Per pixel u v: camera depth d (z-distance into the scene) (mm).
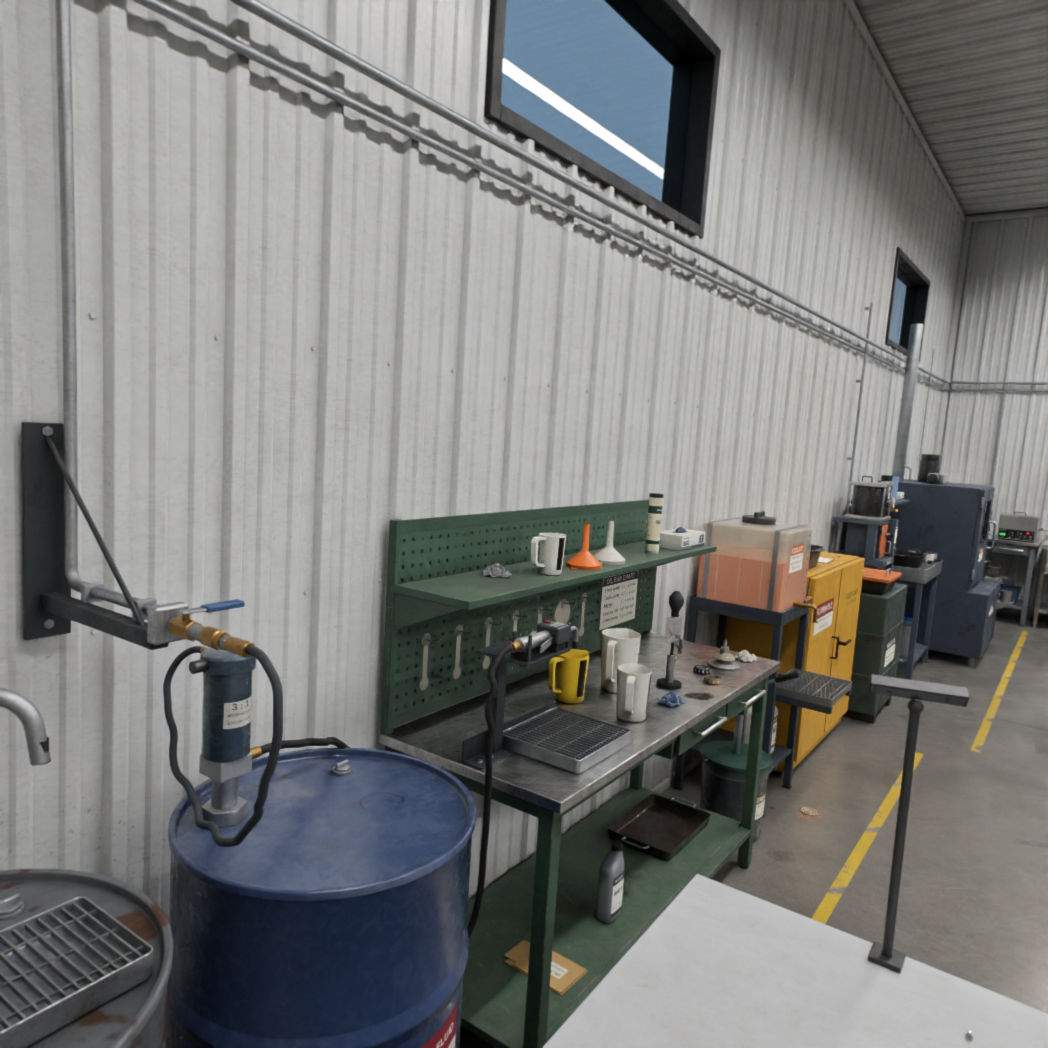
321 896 1310
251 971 1333
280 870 1393
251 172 1777
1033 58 5624
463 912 1560
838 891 3287
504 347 2593
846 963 1608
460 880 1519
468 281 2380
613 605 3310
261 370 1854
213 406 1768
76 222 1493
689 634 4027
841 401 6038
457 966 1547
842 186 5376
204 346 1726
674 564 3890
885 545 6118
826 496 6035
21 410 1453
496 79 2368
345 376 2063
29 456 1451
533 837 3120
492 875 2914
